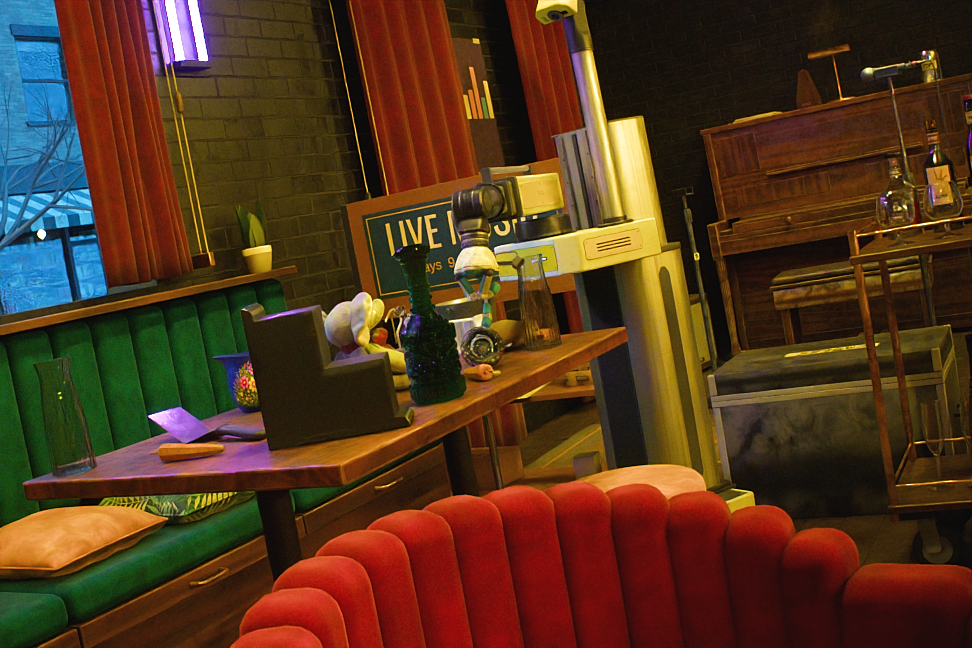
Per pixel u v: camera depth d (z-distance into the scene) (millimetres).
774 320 6281
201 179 3864
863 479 3183
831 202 5957
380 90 4607
